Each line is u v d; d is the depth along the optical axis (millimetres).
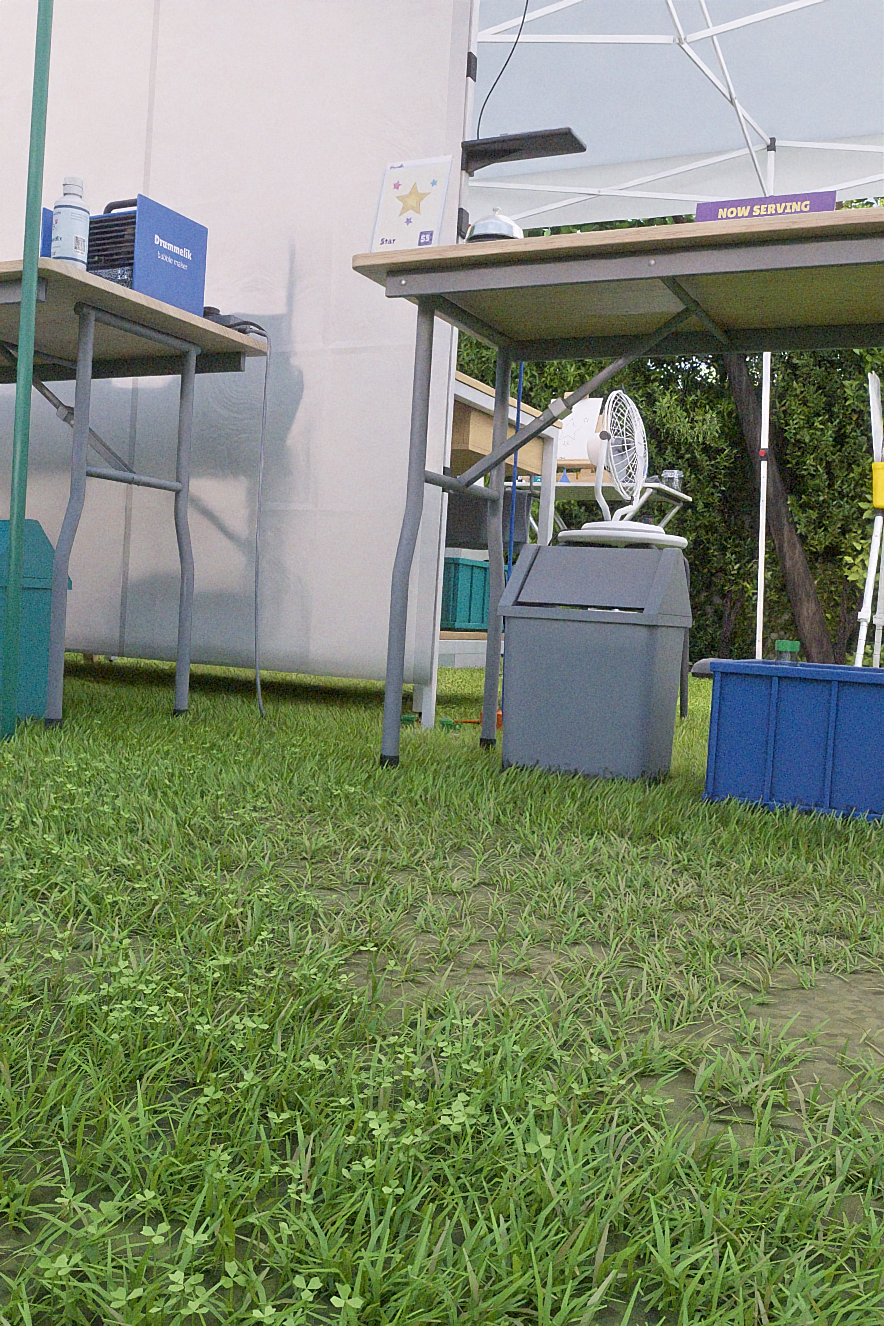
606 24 4508
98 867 1013
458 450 2678
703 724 2598
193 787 1462
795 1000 770
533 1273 415
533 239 1516
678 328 1869
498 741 2189
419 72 2274
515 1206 461
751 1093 602
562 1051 597
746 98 4702
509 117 5129
